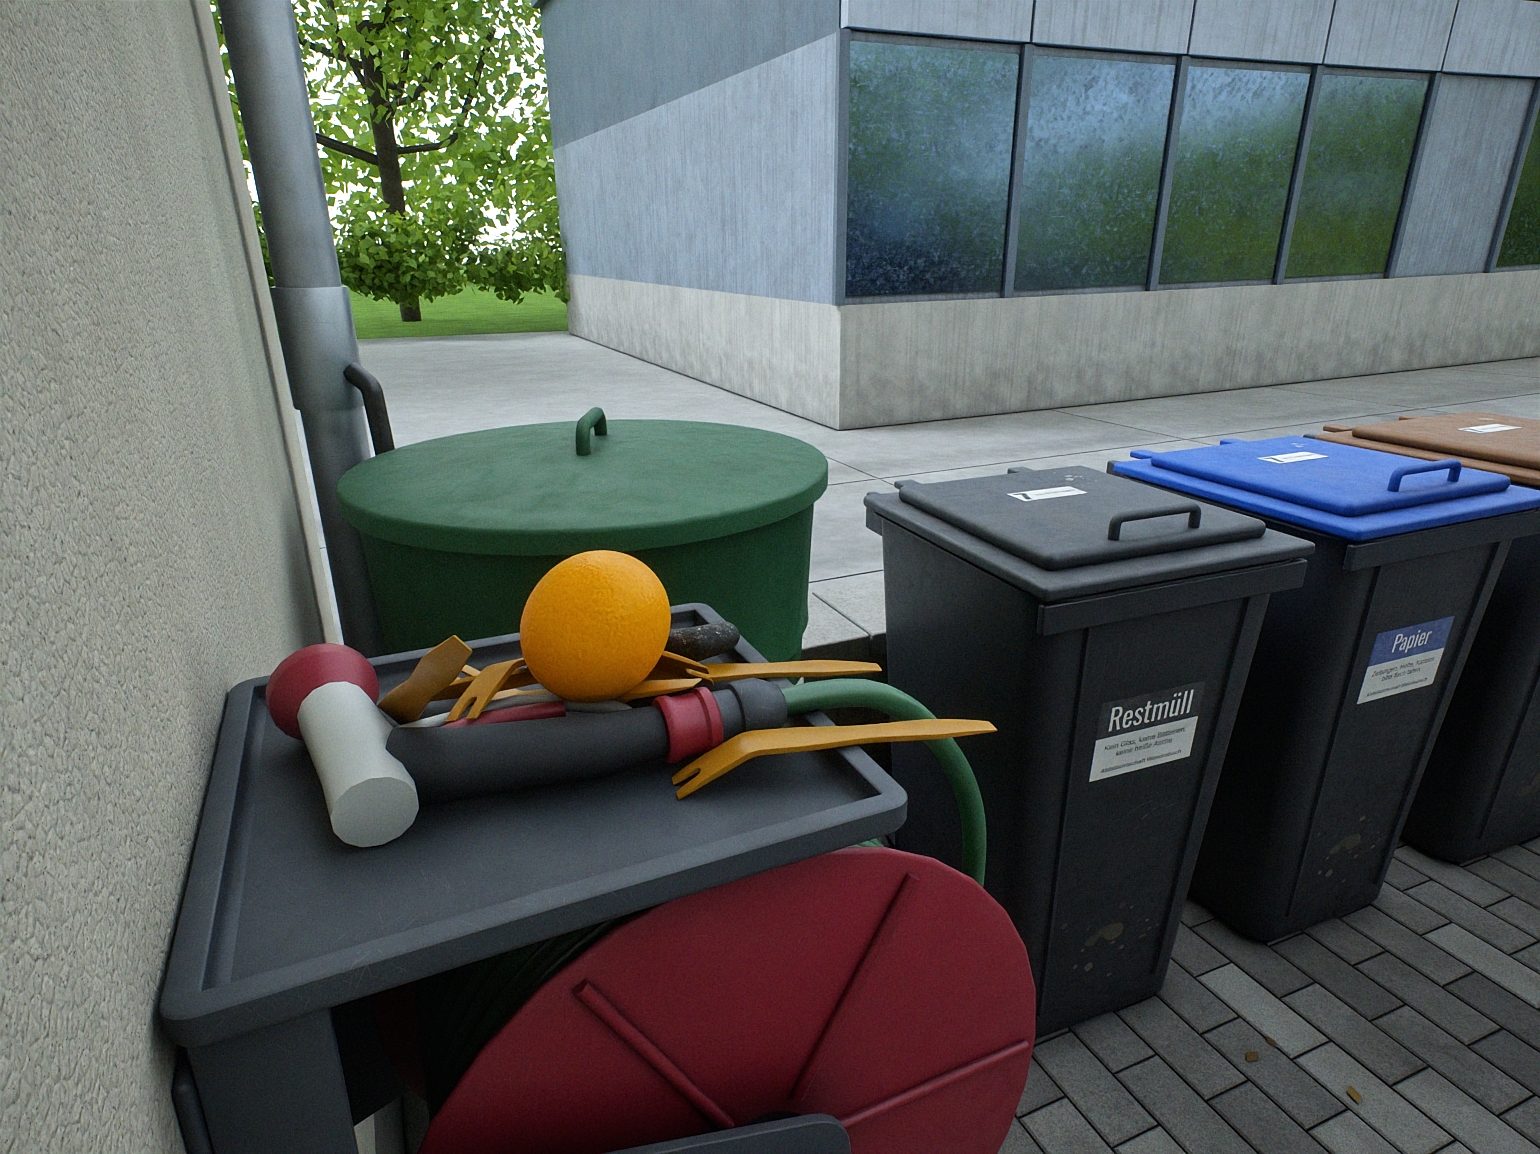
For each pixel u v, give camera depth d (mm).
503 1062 418
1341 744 1684
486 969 501
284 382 1495
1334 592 1538
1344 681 1615
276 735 513
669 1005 449
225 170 1125
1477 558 1638
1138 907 1592
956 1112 573
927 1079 551
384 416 1281
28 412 292
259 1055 338
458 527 923
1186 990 1743
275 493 1027
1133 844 1522
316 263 1216
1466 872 2067
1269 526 1613
